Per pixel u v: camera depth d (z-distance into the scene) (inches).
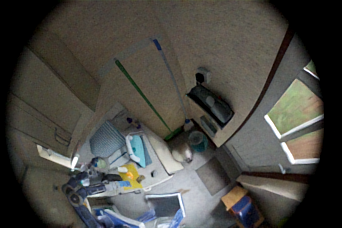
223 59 9.97
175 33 13.10
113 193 21.81
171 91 33.83
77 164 28.74
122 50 14.57
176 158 42.88
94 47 8.79
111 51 13.00
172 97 36.42
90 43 7.01
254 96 8.00
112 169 27.57
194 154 53.61
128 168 26.18
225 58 9.32
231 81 12.26
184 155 41.84
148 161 25.14
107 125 26.34
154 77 26.08
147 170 24.05
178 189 44.62
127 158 27.49
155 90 29.99
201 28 6.91
